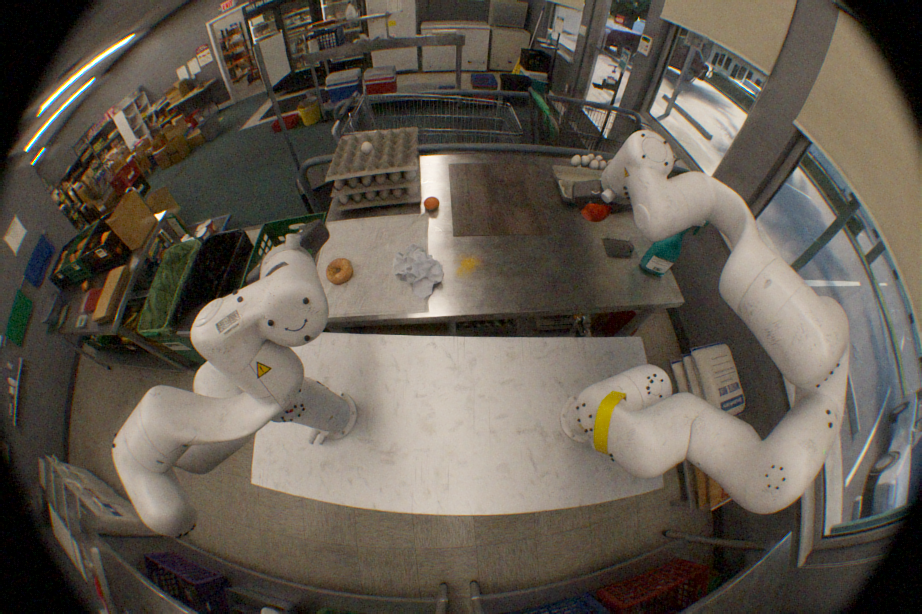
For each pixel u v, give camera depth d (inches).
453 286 32.57
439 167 43.13
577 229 37.78
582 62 95.95
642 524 46.86
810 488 20.80
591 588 34.20
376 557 43.66
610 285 33.58
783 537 15.76
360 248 34.75
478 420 26.56
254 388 9.76
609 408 14.49
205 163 109.35
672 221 12.15
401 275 32.99
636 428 12.40
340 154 35.32
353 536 45.43
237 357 8.83
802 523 18.19
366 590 39.54
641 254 36.41
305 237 14.33
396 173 34.84
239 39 187.84
